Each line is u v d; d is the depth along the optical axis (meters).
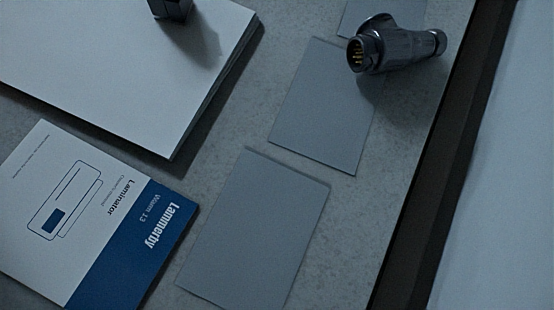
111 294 0.308
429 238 0.464
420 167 0.600
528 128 0.374
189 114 0.360
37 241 0.315
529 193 0.325
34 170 0.335
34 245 0.314
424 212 0.501
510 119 0.416
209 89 0.372
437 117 0.636
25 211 0.322
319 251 0.343
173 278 0.321
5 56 0.360
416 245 0.478
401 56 0.375
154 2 0.362
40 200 0.327
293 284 0.331
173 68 0.375
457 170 0.481
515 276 0.293
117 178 0.341
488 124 0.461
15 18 0.375
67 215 0.325
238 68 0.401
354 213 0.359
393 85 0.415
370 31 0.374
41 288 0.303
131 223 0.329
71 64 0.364
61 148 0.345
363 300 0.333
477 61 0.589
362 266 0.343
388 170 0.379
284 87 0.399
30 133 0.346
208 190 0.351
